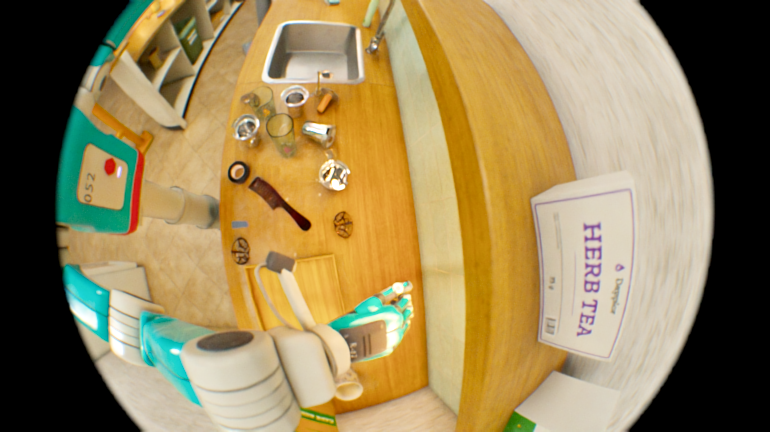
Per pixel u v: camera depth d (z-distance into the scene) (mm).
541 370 114
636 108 64
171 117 762
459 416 99
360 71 610
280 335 87
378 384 502
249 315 406
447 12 117
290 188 494
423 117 515
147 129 772
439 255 507
